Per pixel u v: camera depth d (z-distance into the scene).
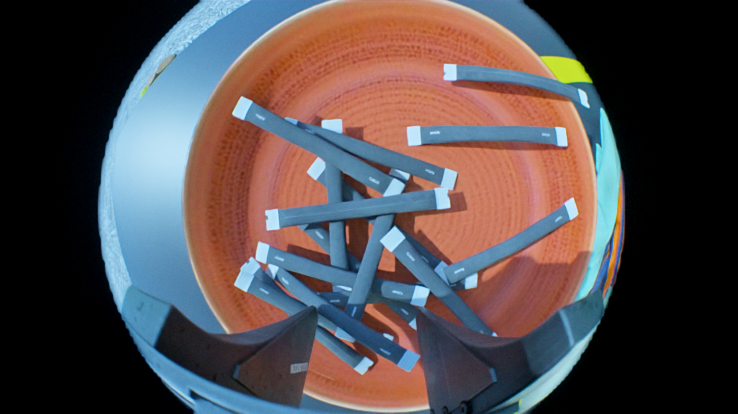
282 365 0.079
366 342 0.125
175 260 0.197
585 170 0.114
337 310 0.136
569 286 0.122
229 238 0.156
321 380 0.148
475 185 0.156
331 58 0.144
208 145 0.138
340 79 0.152
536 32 0.141
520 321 0.141
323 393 0.141
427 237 0.163
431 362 0.099
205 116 0.129
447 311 0.164
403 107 0.155
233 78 0.128
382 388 0.148
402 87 0.153
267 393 0.062
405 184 0.157
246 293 0.157
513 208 0.153
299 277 0.171
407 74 0.150
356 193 0.158
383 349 0.120
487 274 0.159
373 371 0.156
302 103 0.156
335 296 0.153
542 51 0.145
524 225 0.152
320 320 0.150
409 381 0.150
